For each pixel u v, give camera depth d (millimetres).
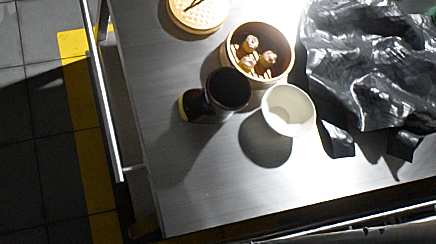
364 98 1043
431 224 388
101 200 1680
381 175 988
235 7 1150
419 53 1117
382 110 1004
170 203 933
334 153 994
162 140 989
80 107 1830
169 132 998
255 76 1058
